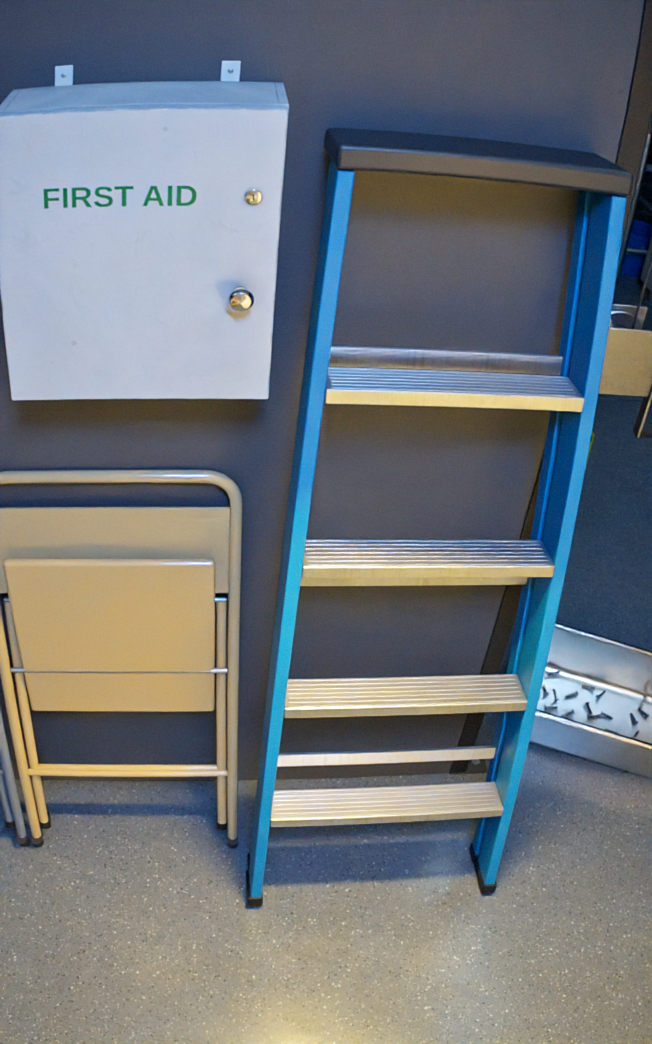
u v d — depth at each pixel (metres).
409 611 1.843
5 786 1.890
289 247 1.314
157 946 1.839
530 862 2.067
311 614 1.822
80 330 1.215
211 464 1.561
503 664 2.516
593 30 1.110
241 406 1.491
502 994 1.816
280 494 1.618
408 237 1.320
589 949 1.903
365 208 1.283
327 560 1.452
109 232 1.125
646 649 2.598
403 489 1.637
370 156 1.093
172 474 1.545
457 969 1.857
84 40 1.065
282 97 1.081
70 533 1.583
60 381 1.264
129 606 1.644
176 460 1.548
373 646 1.901
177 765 1.913
